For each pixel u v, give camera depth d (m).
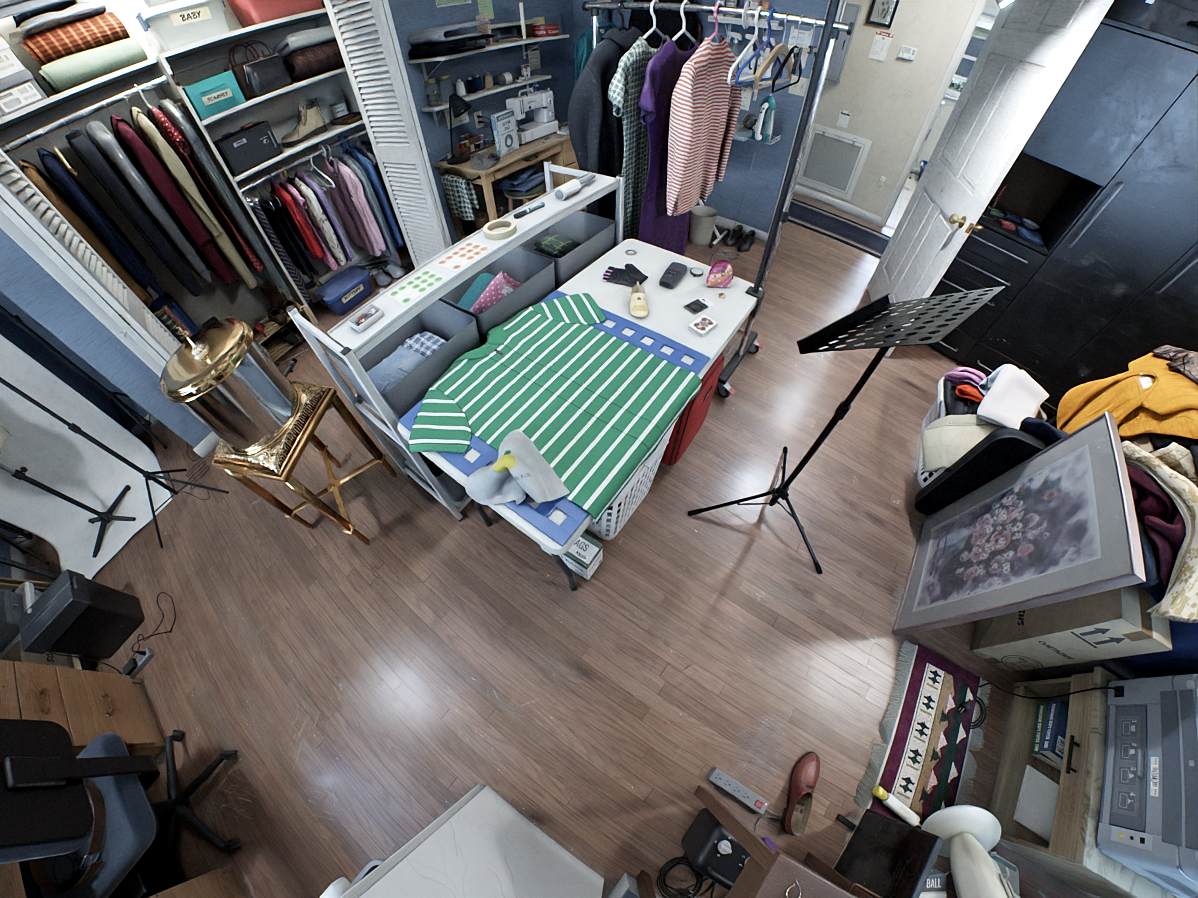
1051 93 0.896
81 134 1.002
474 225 2.763
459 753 1.211
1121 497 0.664
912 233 1.968
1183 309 1.099
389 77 1.540
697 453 1.865
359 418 2.055
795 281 2.632
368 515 1.737
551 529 0.896
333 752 1.187
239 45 1.370
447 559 1.621
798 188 3.512
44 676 0.863
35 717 0.746
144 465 1.930
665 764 1.181
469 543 1.659
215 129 1.644
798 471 1.389
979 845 0.774
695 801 1.104
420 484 1.738
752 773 1.140
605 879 0.977
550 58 2.441
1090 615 0.820
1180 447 0.723
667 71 1.098
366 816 1.071
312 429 1.237
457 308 1.266
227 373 0.905
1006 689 1.163
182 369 0.886
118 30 0.951
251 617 1.460
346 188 2.270
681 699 1.302
